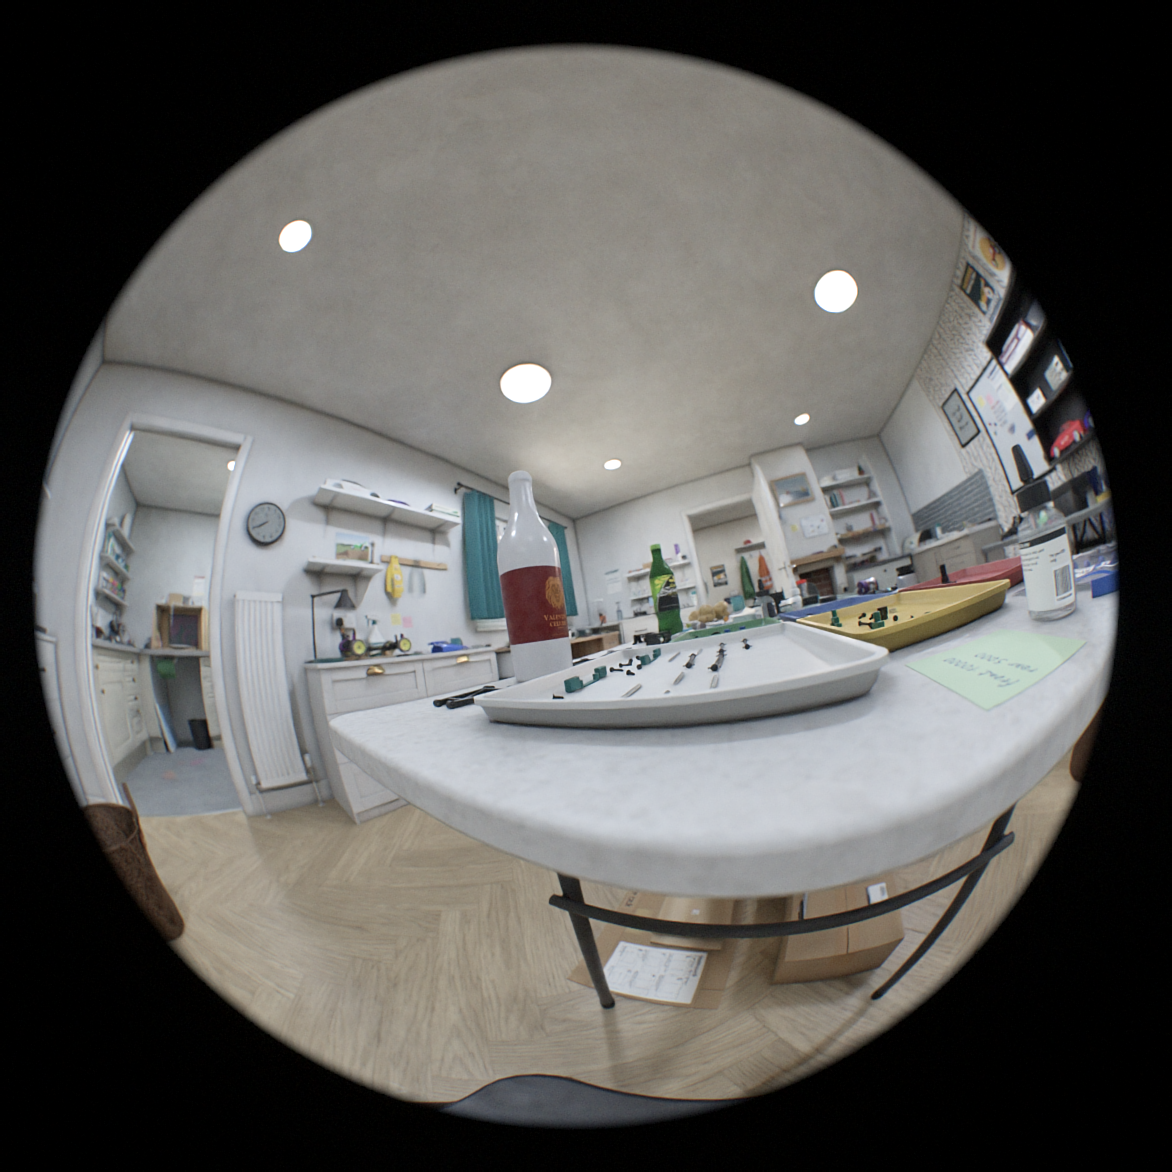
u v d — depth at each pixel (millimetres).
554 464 2808
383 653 1391
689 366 1646
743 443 2674
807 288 802
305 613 1215
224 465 1199
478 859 739
